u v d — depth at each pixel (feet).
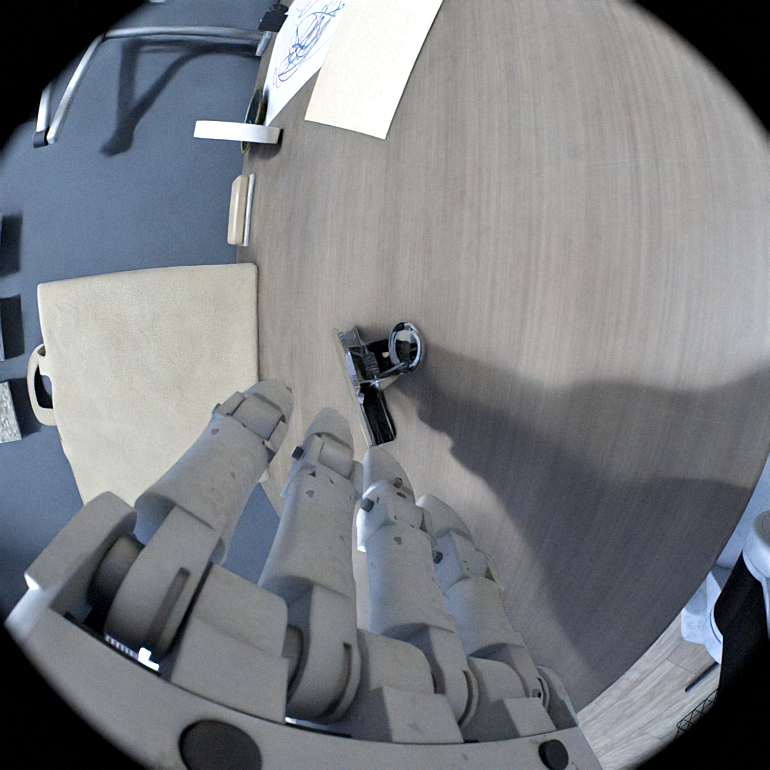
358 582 0.868
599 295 0.282
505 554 0.419
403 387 0.570
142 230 1.458
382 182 0.537
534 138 0.294
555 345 0.333
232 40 1.238
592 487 0.309
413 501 0.273
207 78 1.294
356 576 0.872
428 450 0.536
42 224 1.025
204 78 1.283
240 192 1.289
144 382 1.109
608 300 0.275
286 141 0.932
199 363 1.252
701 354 0.204
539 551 0.371
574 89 0.231
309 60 0.744
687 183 0.177
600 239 0.268
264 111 1.153
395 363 0.568
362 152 0.574
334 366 0.781
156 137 1.290
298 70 0.822
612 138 0.222
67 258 1.208
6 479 1.120
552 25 0.207
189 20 0.974
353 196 0.622
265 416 0.219
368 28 0.474
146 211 1.434
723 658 0.520
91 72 0.776
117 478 1.120
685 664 1.734
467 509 0.476
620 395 0.277
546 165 0.293
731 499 0.179
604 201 0.253
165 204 1.490
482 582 0.208
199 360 1.250
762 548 0.618
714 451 0.198
